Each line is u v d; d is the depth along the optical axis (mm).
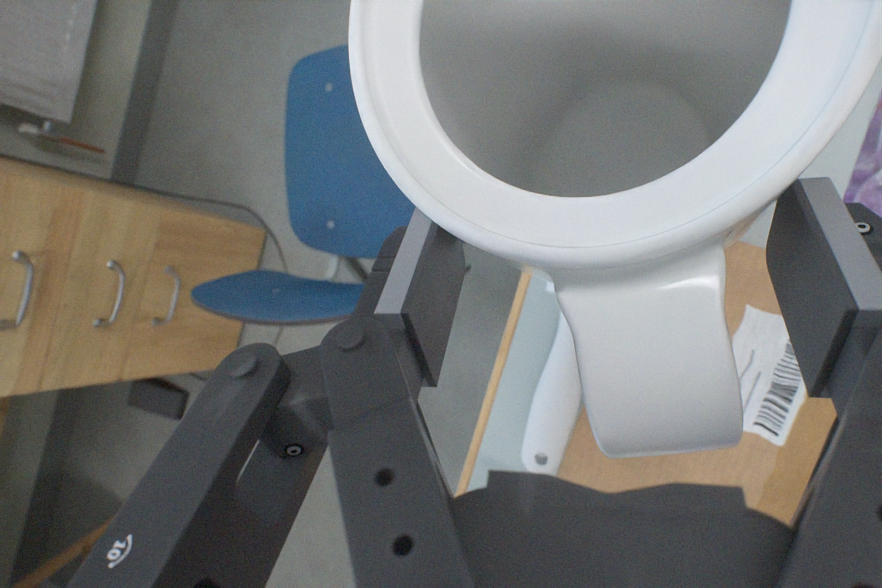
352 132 949
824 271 85
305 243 987
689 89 220
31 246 970
